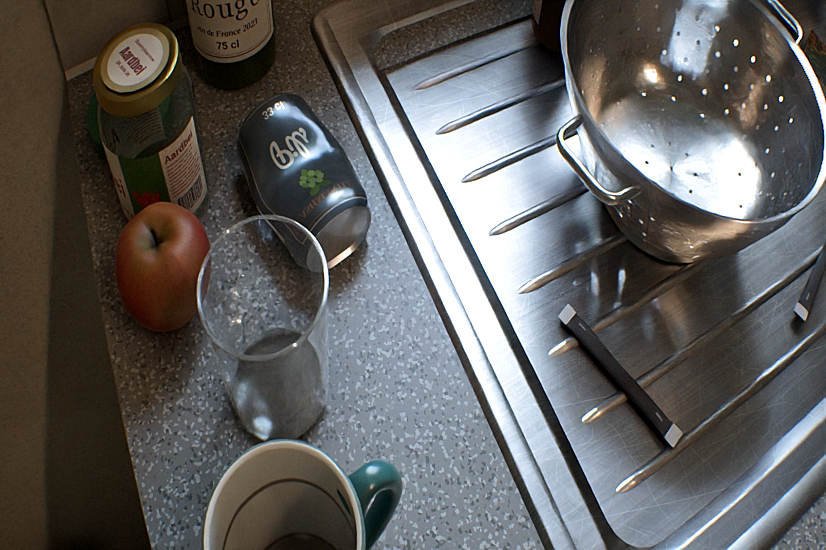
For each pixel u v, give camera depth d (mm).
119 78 454
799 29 530
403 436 470
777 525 436
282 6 663
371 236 542
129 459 1066
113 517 1147
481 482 456
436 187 564
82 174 566
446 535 440
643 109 587
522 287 529
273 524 414
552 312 521
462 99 617
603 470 465
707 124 582
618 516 450
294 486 389
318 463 362
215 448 461
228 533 371
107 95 448
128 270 450
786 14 539
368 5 662
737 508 445
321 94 610
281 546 426
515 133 600
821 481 450
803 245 557
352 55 629
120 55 465
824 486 449
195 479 451
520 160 586
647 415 477
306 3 666
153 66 459
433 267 526
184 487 448
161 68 459
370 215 524
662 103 591
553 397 489
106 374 919
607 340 511
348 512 360
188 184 512
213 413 473
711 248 471
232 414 473
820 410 482
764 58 544
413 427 473
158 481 449
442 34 649
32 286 761
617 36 578
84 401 930
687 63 589
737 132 570
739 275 541
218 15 555
